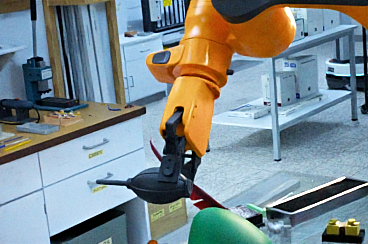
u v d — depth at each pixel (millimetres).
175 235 1749
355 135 5872
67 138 3106
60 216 3141
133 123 3438
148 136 6382
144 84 7456
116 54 4144
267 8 1145
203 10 1253
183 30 8166
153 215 3936
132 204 3621
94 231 3359
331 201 1768
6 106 3420
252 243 1445
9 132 3201
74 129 3153
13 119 3418
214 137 6173
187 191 1169
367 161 5232
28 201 3004
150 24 7768
